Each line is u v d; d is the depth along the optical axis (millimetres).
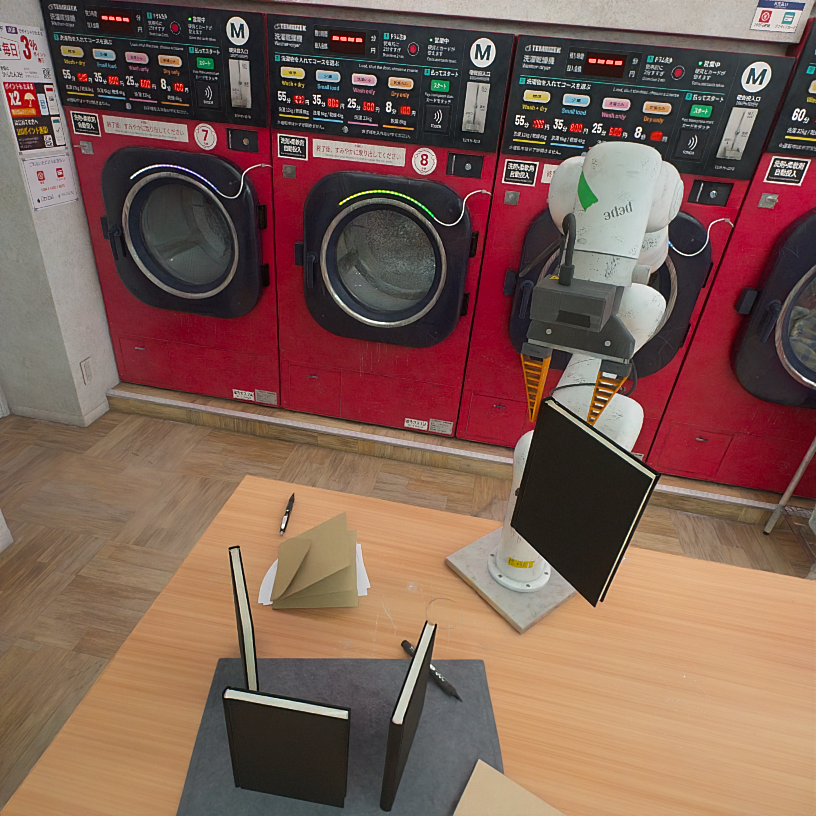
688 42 1922
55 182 2342
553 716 871
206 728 809
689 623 1050
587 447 597
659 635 1021
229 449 2717
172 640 930
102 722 806
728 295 2196
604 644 994
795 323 2534
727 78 1850
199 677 878
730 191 2028
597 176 536
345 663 916
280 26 2013
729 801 785
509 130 2042
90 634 1792
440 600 1048
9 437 2654
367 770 777
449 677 910
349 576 1024
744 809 777
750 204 2028
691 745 849
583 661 960
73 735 788
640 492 554
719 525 2528
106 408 2909
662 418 2512
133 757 770
